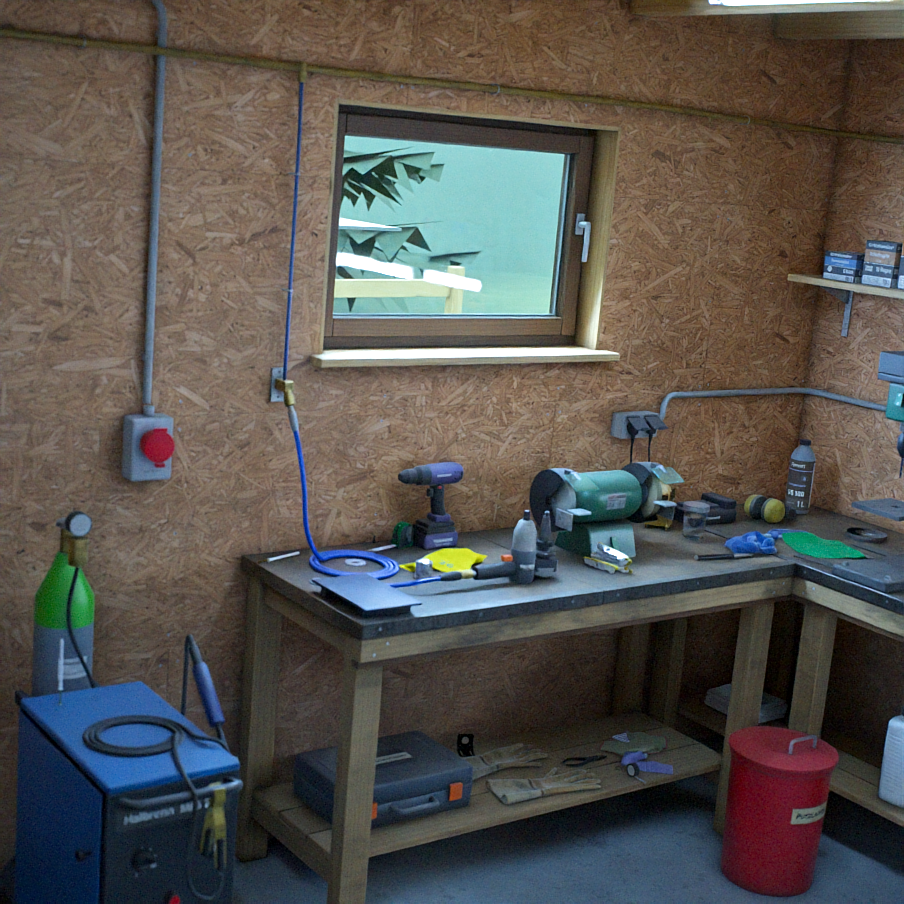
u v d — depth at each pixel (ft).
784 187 16.039
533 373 14.546
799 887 13.758
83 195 11.518
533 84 13.797
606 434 15.291
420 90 13.096
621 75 14.387
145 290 11.988
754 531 14.758
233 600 13.100
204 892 10.419
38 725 11.228
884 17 14.296
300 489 13.259
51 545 11.987
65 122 11.314
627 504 13.978
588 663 15.856
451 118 13.751
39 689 11.574
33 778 10.910
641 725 15.683
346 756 11.874
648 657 16.383
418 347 14.040
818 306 16.725
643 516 14.266
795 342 16.679
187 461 12.540
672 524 15.468
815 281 15.817
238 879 13.209
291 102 12.388
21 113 11.106
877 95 15.919
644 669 16.062
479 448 14.353
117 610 12.458
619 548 13.936
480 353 13.994
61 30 11.147
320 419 13.224
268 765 13.434
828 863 14.487
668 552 14.345
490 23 13.374
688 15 14.720
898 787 14.153
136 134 11.663
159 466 11.968
